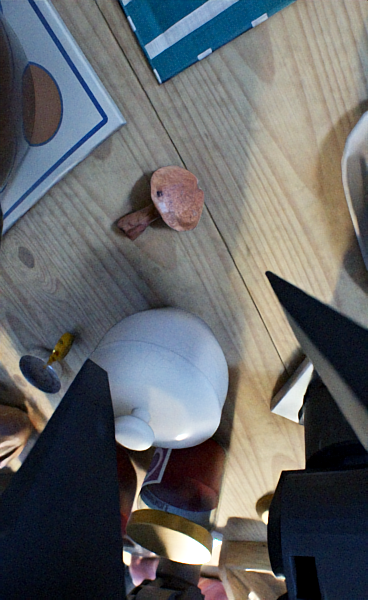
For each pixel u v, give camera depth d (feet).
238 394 0.830
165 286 0.718
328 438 0.537
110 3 0.458
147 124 0.549
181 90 0.504
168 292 0.725
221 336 0.748
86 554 0.244
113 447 0.324
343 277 0.596
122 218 0.615
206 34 0.443
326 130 0.478
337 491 0.389
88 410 0.313
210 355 0.578
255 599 1.426
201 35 0.446
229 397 0.845
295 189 0.540
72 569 0.228
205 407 0.549
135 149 0.578
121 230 0.611
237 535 1.296
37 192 0.644
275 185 0.546
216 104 0.503
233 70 0.469
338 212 0.539
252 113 0.496
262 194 0.561
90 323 0.843
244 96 0.485
